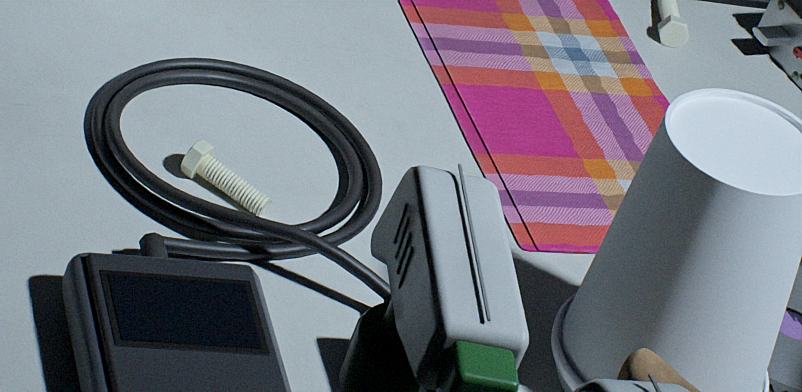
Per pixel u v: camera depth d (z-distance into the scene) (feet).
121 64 3.335
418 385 2.054
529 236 3.302
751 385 2.996
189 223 3.071
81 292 2.824
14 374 2.771
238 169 3.224
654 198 2.880
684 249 2.862
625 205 2.949
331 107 3.376
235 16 3.523
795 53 3.869
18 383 2.761
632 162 3.527
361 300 3.080
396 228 2.096
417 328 1.961
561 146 3.502
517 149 3.460
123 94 3.231
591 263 3.040
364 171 3.311
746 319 2.908
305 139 3.328
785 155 2.900
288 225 3.029
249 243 3.103
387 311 2.078
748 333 2.924
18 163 3.087
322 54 3.514
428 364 1.922
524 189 3.384
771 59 3.919
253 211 3.143
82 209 3.052
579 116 3.583
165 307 2.821
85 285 2.831
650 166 2.895
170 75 3.315
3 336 2.817
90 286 2.830
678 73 3.790
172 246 2.995
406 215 2.073
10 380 2.761
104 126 3.178
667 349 2.923
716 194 2.818
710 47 3.888
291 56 3.484
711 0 4.004
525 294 3.200
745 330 2.918
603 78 3.692
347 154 3.296
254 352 2.808
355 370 2.084
